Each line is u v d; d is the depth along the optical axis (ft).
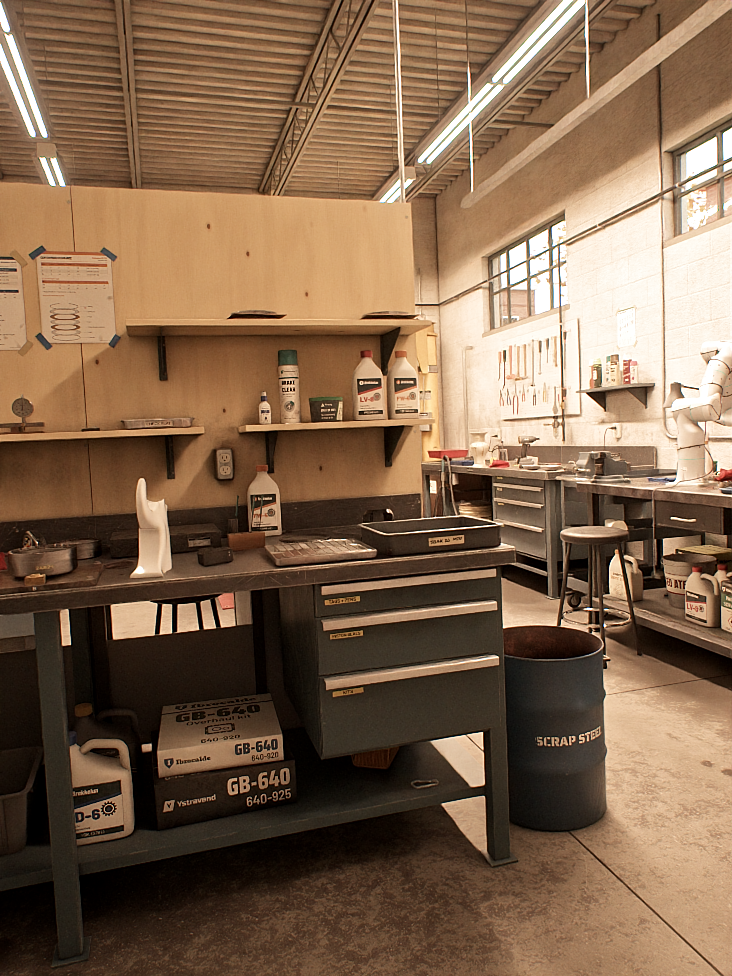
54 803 5.359
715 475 13.254
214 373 7.669
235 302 7.693
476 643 6.262
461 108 14.533
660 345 16.478
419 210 28.401
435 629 6.147
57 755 5.348
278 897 6.091
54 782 5.351
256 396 7.807
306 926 5.713
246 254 7.700
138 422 6.847
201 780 6.094
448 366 28.314
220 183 26.053
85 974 5.298
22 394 6.821
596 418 19.036
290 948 5.474
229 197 7.621
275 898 6.079
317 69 17.946
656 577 15.393
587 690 6.881
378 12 15.864
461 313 26.837
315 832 7.069
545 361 21.175
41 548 5.824
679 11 15.278
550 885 6.090
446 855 6.588
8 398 7.122
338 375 8.051
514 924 5.629
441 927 5.632
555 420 20.173
